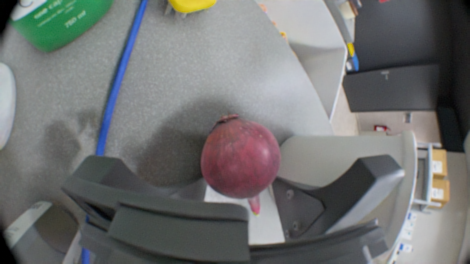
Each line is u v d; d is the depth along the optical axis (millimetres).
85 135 83
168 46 121
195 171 144
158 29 113
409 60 1436
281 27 675
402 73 1518
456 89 746
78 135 79
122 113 103
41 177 51
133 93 108
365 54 2063
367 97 2420
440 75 1031
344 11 464
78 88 76
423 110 1551
